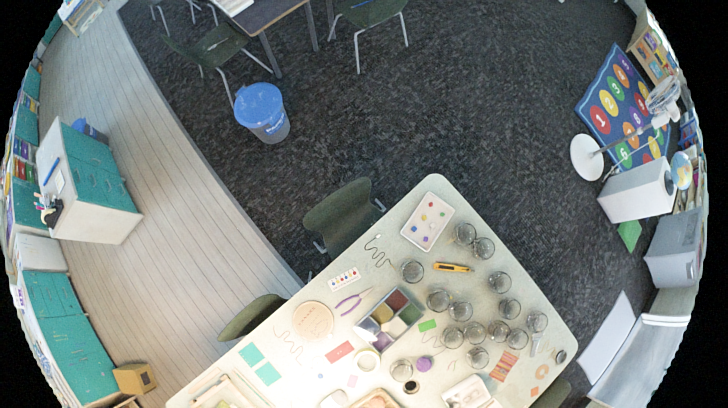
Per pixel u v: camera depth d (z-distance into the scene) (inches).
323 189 76.13
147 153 78.73
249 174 77.03
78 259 73.57
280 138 76.39
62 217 45.71
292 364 44.35
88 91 84.25
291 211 75.35
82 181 52.79
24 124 65.81
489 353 44.07
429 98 79.86
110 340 69.35
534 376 42.93
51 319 49.30
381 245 47.28
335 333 45.16
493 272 46.28
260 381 43.83
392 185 76.07
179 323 70.80
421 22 84.42
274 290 72.28
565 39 84.49
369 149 77.63
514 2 86.93
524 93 80.24
